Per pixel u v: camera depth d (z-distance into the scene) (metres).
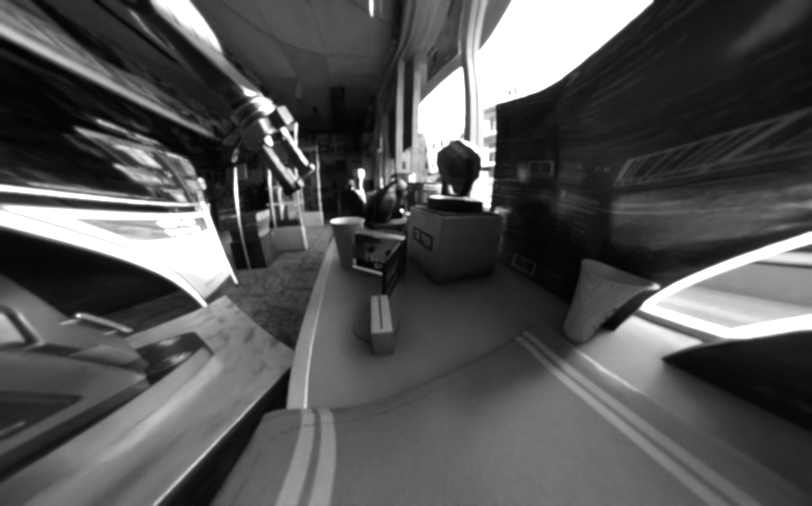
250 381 0.248
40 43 1.510
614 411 0.103
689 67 0.139
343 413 0.113
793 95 0.121
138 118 2.039
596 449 0.088
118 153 1.562
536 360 0.160
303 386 0.136
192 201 1.829
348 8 1.179
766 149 0.122
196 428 0.197
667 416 0.107
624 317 0.163
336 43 1.433
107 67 1.626
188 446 0.187
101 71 1.583
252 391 0.231
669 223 0.138
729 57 0.132
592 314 0.149
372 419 0.111
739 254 0.126
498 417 0.105
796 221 0.119
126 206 3.079
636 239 0.151
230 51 1.484
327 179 6.053
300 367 0.158
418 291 0.319
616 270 0.154
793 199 0.119
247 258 1.396
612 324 0.173
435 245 0.331
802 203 0.118
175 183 1.712
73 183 3.103
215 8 1.344
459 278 0.359
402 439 0.095
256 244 1.407
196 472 0.181
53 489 0.192
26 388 0.175
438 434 0.099
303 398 0.122
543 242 0.318
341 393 0.138
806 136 0.119
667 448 0.096
